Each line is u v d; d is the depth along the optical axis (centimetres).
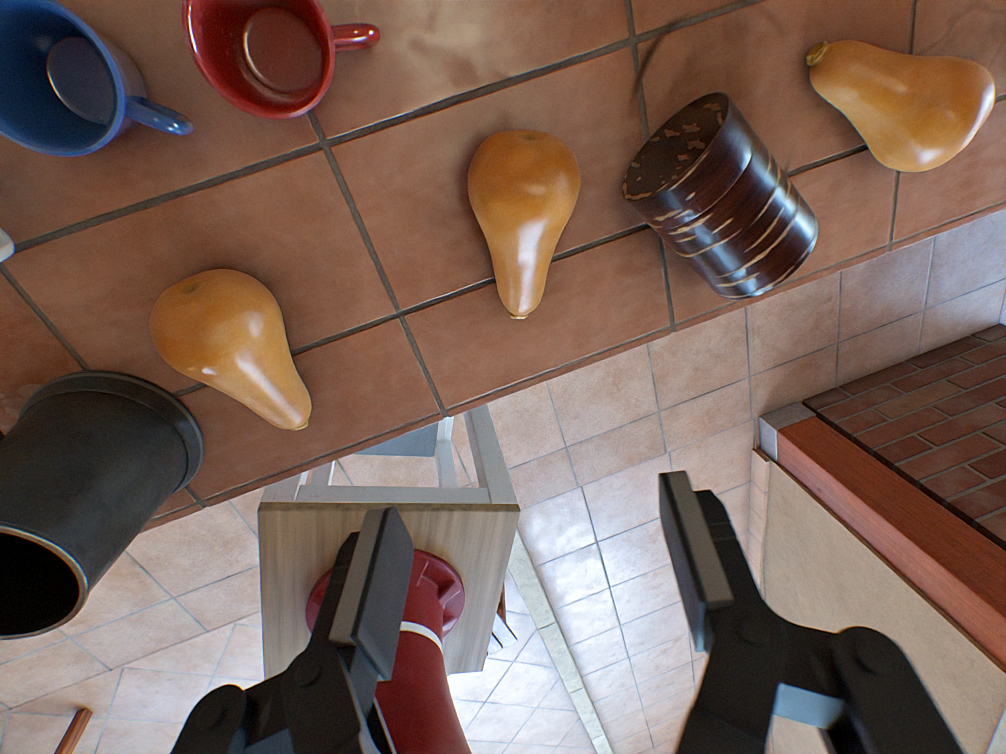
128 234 29.6
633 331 40.3
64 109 25.7
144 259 30.4
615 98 32.2
